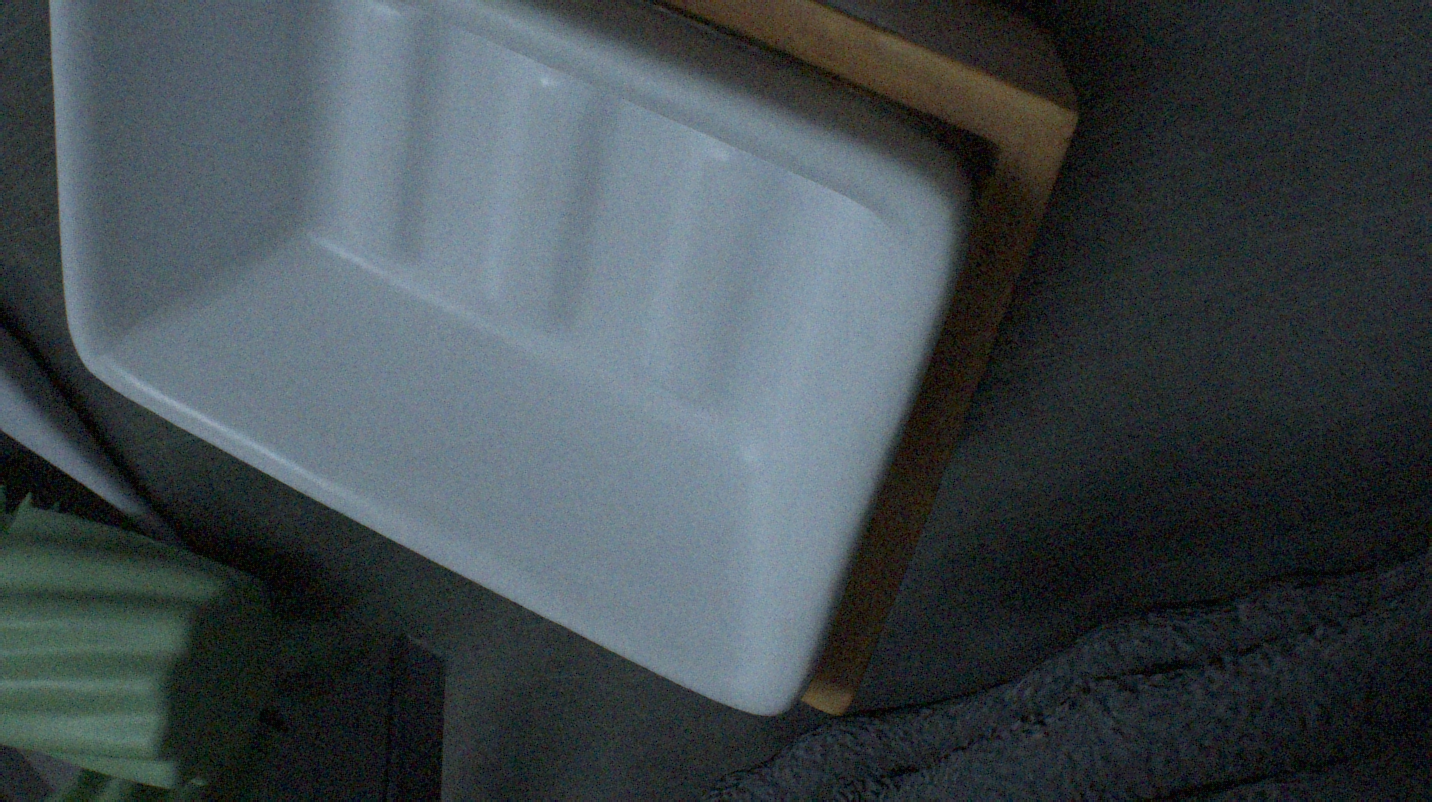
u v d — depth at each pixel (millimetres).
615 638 245
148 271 257
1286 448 243
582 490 252
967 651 288
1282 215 225
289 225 267
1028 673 277
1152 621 261
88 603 331
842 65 198
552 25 196
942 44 196
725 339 242
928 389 216
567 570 247
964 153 201
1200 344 240
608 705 334
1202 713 244
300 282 265
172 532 361
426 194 253
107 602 332
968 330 209
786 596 230
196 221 257
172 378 259
